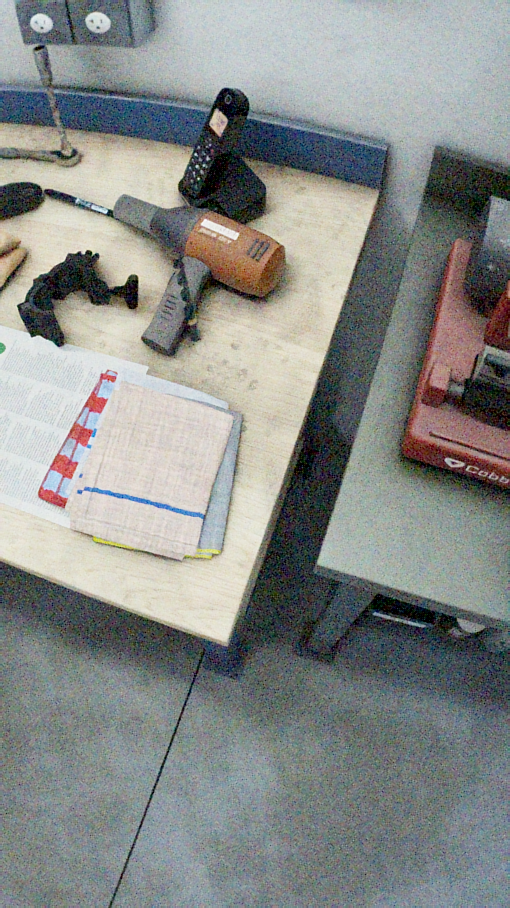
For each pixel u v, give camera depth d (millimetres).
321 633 1274
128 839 1368
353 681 1503
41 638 1551
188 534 696
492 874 1301
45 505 725
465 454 654
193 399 742
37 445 753
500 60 638
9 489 733
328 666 1518
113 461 715
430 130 785
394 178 887
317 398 1552
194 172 845
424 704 1477
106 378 761
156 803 1403
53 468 731
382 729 1458
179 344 799
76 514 703
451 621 1263
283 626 1556
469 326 707
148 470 709
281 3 671
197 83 836
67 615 1572
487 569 669
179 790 1414
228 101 757
